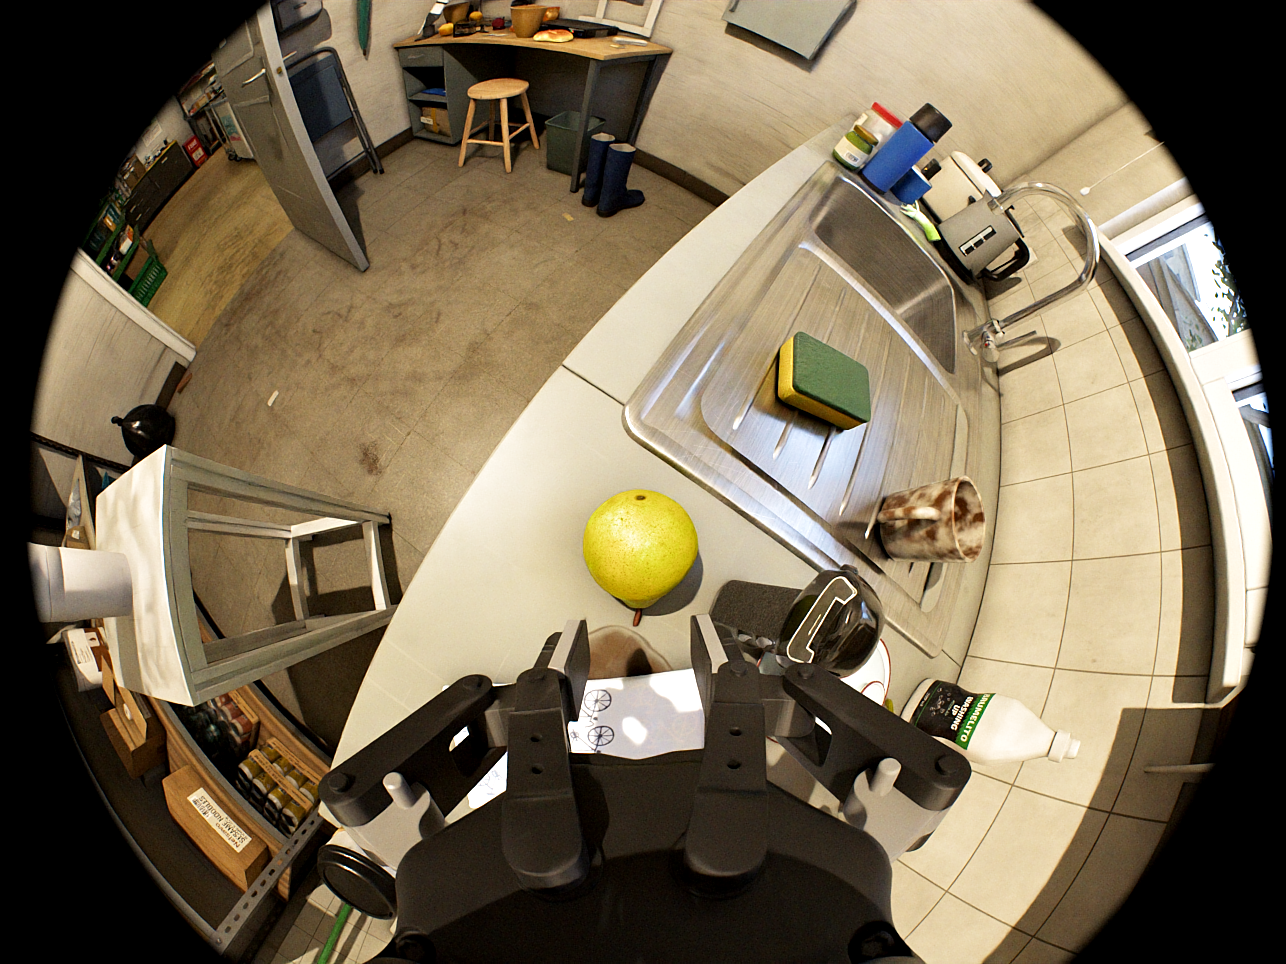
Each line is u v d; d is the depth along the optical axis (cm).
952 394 40.3
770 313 32.1
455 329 105.8
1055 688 18.7
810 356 28.2
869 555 31.2
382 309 98.8
